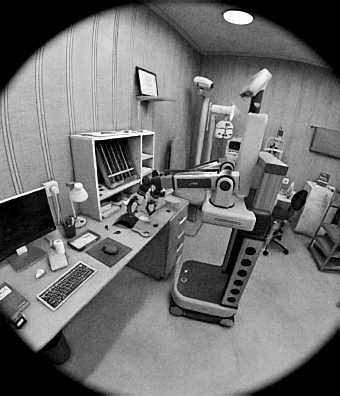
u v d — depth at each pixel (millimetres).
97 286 854
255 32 1754
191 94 2836
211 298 1386
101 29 1092
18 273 842
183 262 1722
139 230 1290
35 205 941
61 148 1146
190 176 989
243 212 940
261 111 2733
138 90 1680
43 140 1018
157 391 967
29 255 954
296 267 2116
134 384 993
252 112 928
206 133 3224
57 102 1024
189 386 1011
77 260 991
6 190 890
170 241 1598
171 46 1943
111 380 993
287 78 2402
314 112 2422
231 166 1189
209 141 2917
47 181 1116
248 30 1742
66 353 1040
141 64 1601
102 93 1316
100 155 1387
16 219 859
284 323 1452
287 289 1804
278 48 2060
